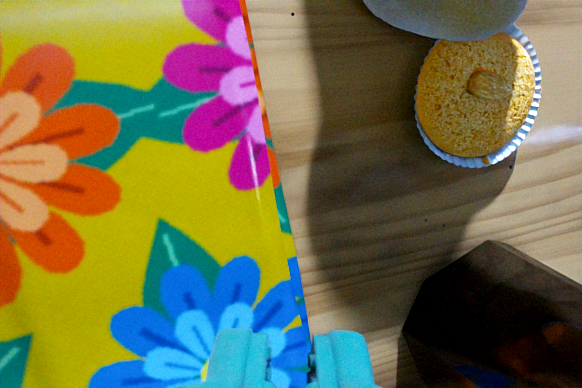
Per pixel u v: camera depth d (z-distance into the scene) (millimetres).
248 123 240
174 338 249
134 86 221
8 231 217
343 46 251
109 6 212
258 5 234
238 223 248
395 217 280
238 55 232
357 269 279
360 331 287
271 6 236
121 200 229
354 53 253
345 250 274
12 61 205
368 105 261
